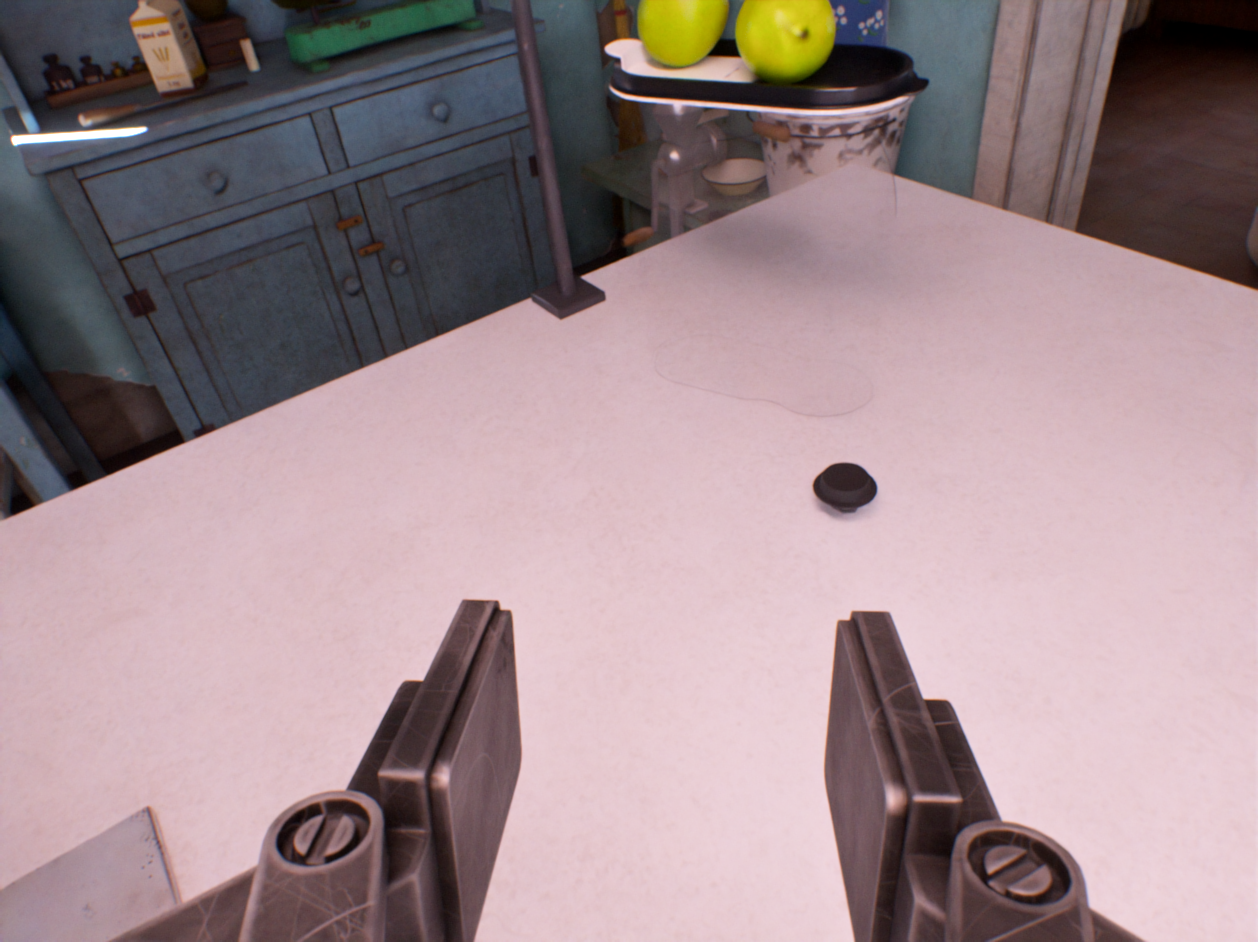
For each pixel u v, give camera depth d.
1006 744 0.496
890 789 0.094
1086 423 0.705
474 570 0.651
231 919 0.087
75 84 1.773
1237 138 3.058
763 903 0.443
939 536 0.626
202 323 1.804
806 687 0.540
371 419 0.820
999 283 0.888
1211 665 0.521
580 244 2.803
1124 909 0.422
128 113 1.625
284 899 0.083
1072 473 0.662
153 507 0.752
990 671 0.535
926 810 0.091
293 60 1.816
